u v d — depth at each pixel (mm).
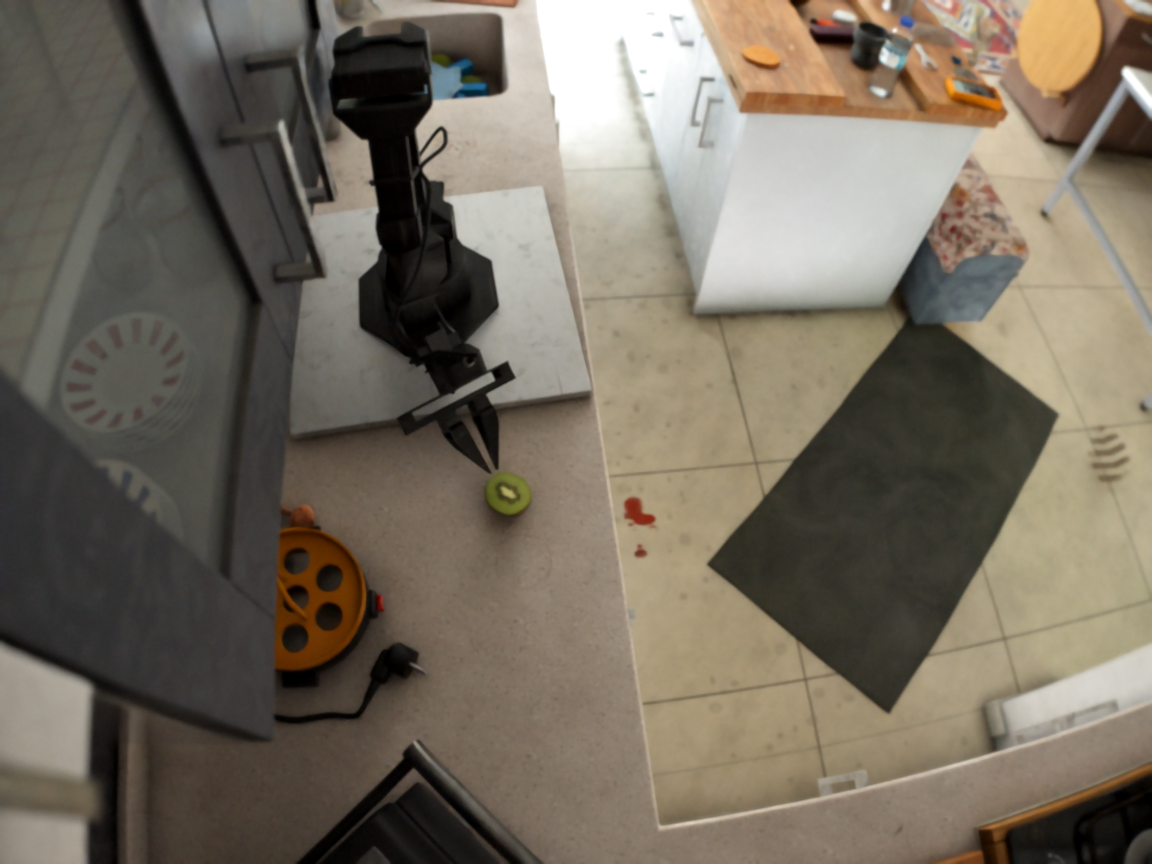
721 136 1787
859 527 1922
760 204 1849
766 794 1578
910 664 1739
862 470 2008
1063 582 1868
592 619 868
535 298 1079
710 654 1740
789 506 1942
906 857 738
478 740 790
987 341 2281
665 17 2181
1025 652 1764
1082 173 2829
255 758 757
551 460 969
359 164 1233
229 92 411
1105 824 710
